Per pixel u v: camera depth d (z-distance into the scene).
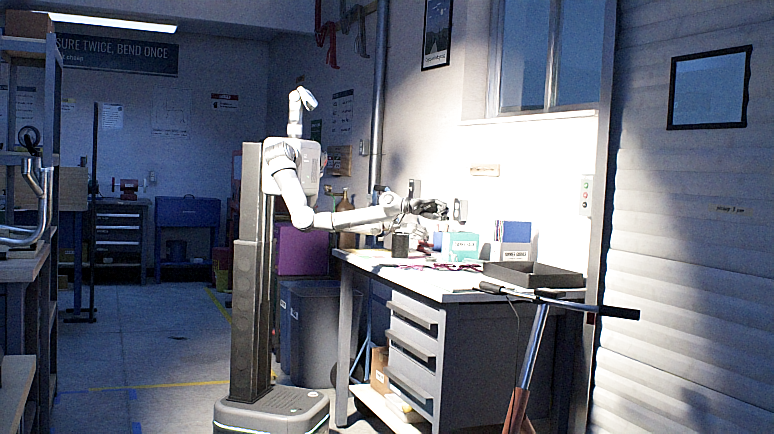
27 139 2.918
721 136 2.004
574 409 2.667
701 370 2.030
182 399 3.725
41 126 6.966
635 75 2.344
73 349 4.542
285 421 2.865
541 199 2.906
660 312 2.191
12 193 3.500
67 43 6.987
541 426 2.864
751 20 1.923
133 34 7.227
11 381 1.303
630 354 2.316
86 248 6.800
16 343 2.365
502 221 2.851
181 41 7.419
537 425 2.890
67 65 7.006
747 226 1.909
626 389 2.312
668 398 2.142
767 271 1.841
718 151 2.008
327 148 5.628
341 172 5.286
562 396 2.598
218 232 7.307
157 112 7.386
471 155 3.467
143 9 5.460
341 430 3.417
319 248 4.618
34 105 6.920
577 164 2.688
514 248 2.867
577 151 2.689
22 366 1.400
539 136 2.928
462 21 3.582
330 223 2.666
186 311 5.900
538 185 2.928
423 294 2.449
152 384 3.941
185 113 7.498
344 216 2.684
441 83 3.792
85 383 3.879
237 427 2.917
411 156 4.140
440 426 2.406
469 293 2.357
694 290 2.071
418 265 2.791
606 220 2.456
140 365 4.288
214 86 7.594
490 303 2.461
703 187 2.053
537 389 2.614
